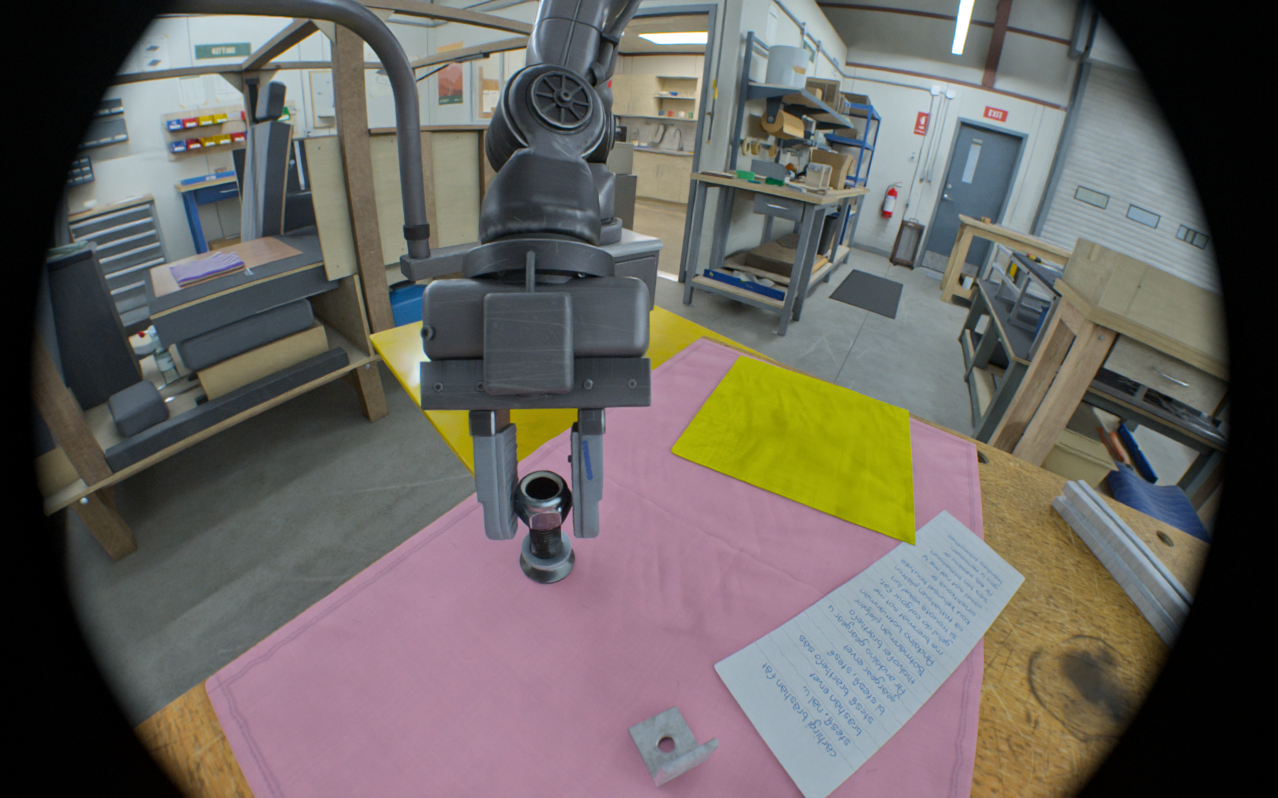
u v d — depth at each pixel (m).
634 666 0.178
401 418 1.740
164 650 0.767
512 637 0.184
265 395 1.223
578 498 0.183
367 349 1.524
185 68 1.321
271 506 1.251
